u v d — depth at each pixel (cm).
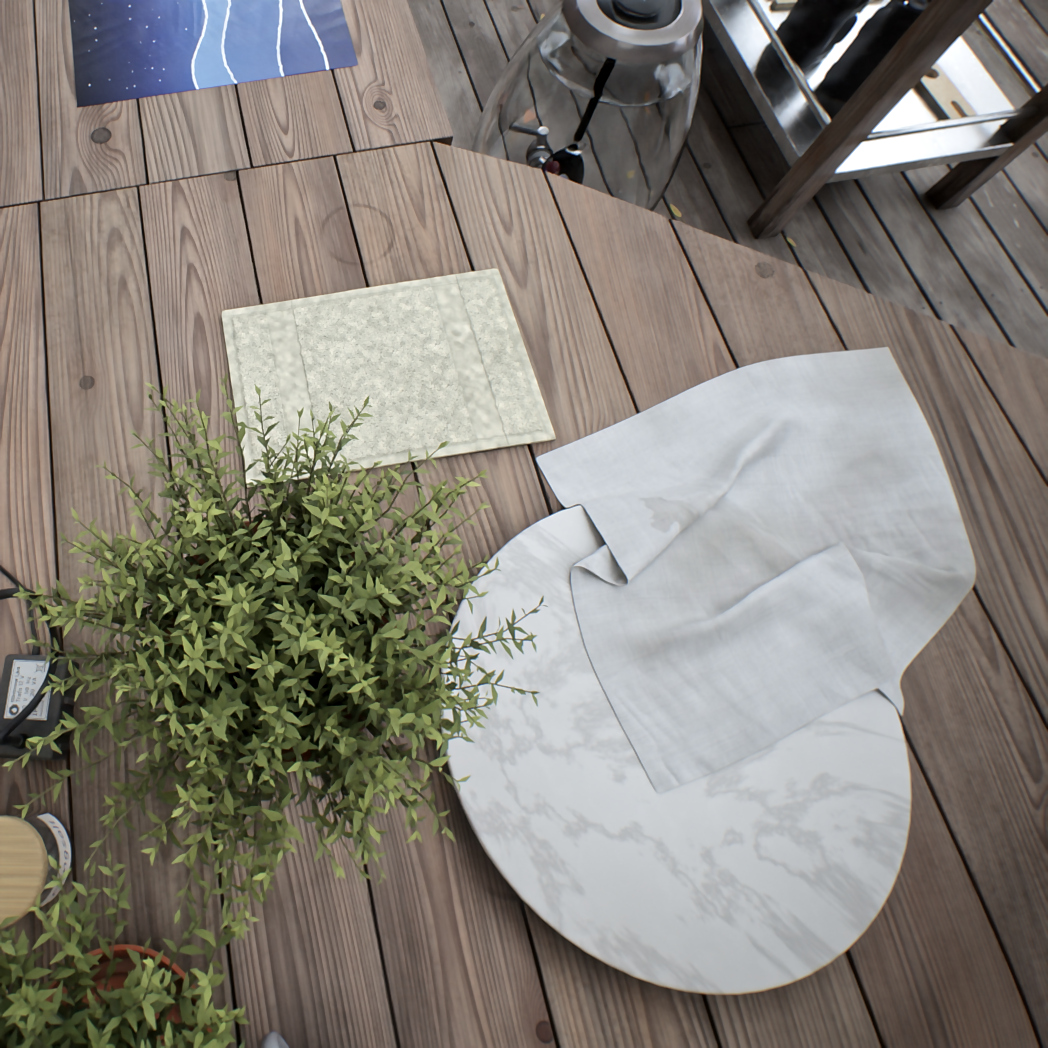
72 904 42.5
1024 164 195.2
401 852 61.1
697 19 107.5
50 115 93.8
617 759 60.3
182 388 78.3
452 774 60.5
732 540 66.7
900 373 76.0
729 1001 56.5
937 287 181.7
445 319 79.9
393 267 83.2
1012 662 65.4
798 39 176.6
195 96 94.2
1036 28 213.7
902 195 192.7
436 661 42.3
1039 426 73.4
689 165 198.8
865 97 150.8
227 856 42.4
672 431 74.5
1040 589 67.4
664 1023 56.2
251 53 96.7
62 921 41.8
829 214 191.2
